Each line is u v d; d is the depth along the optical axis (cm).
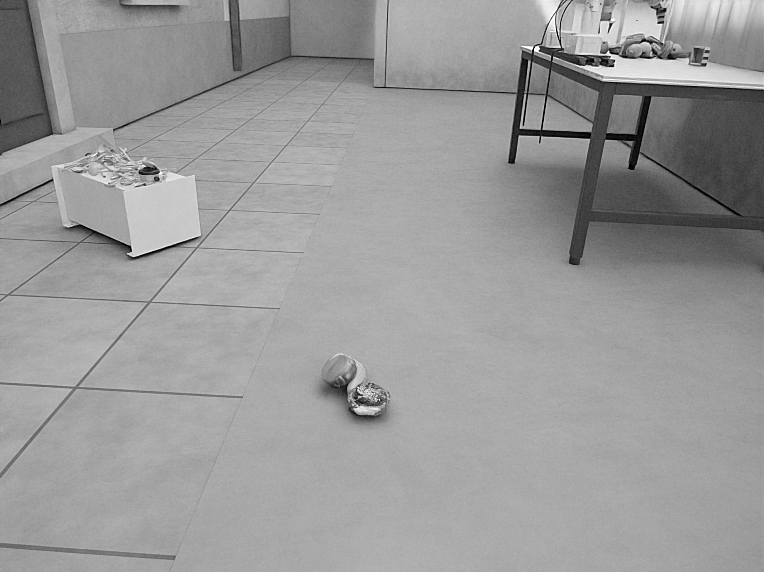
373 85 763.6
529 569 108.5
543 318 198.1
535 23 702.1
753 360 178.1
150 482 125.1
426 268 232.6
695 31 325.9
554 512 121.2
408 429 143.7
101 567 105.8
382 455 135.0
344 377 151.8
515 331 189.4
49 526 113.5
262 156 392.3
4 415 143.0
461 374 166.1
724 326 197.4
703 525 119.1
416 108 599.8
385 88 737.5
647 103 375.8
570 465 134.0
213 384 158.1
